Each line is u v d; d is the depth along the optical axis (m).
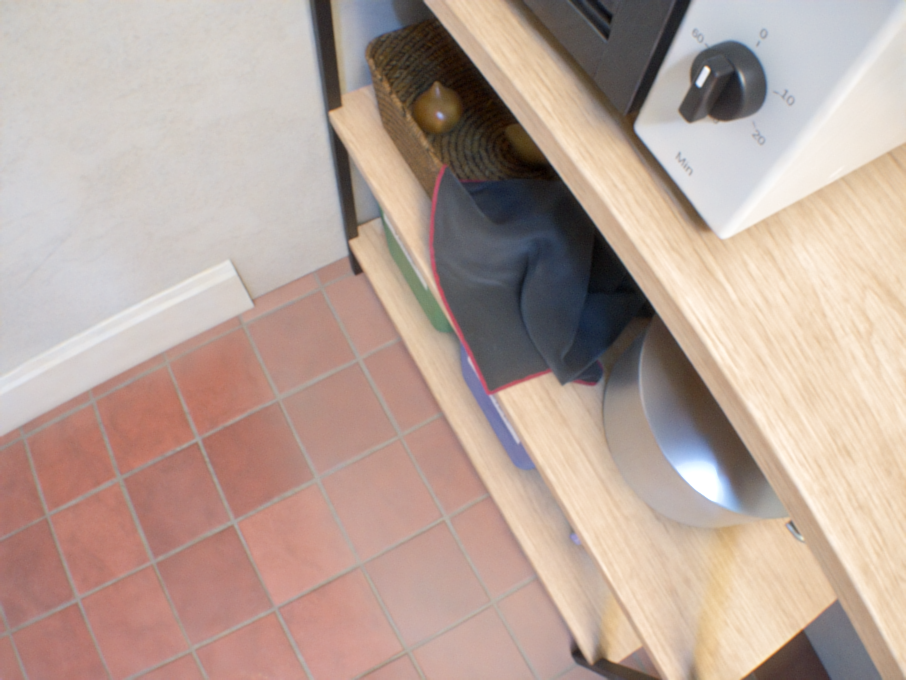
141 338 1.072
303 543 1.051
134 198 0.796
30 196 0.680
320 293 1.221
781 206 0.294
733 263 0.309
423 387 1.169
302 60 0.752
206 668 0.957
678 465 0.524
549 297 0.667
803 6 0.187
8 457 1.049
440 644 1.006
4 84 0.534
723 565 0.621
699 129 0.268
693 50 0.246
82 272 0.858
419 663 0.992
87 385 1.098
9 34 0.492
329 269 1.241
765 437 0.278
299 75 0.773
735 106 0.224
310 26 0.710
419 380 1.173
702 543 0.629
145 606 0.983
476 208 0.611
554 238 0.621
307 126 0.867
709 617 0.601
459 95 0.811
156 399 1.119
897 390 0.291
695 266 0.307
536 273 0.652
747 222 0.283
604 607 0.916
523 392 0.675
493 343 0.691
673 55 0.259
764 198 0.260
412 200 0.752
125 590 0.989
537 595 1.048
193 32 0.626
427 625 1.017
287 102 0.804
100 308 0.956
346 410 1.141
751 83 0.217
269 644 0.983
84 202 0.747
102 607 0.973
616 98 0.308
